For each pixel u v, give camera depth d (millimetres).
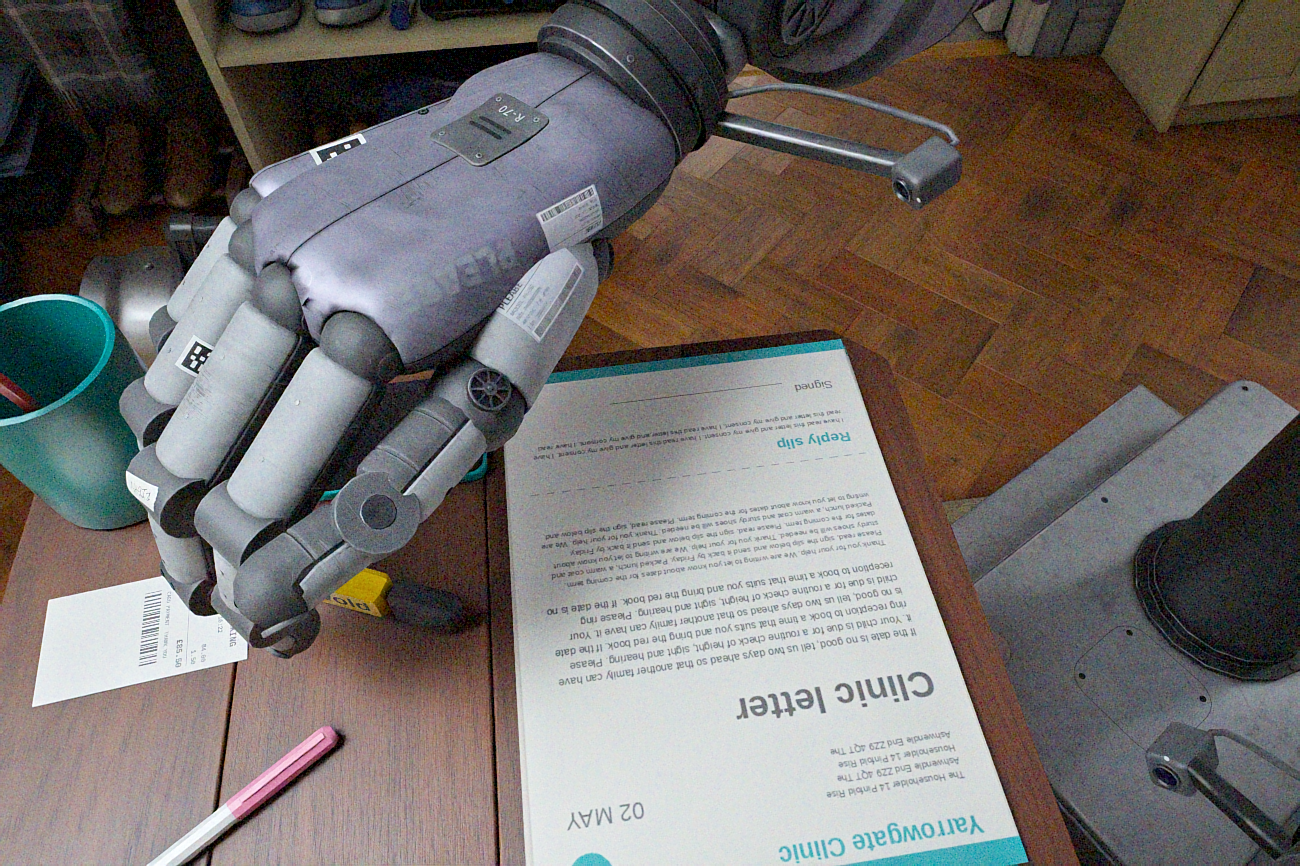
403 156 347
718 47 386
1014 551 1076
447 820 387
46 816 389
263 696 419
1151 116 2000
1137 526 1081
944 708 408
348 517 297
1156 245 1774
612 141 355
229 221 363
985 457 1483
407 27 1521
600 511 471
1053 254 1761
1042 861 376
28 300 431
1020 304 1683
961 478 1459
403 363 312
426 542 466
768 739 401
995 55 2160
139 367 438
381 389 313
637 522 467
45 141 1888
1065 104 2045
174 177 1749
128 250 1781
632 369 525
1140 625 1008
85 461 423
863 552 455
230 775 398
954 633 435
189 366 338
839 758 396
